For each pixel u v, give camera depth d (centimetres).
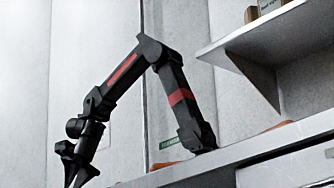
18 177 313.7
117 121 254.5
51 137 295.2
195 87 221.0
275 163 97.1
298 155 93.8
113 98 163.7
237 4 213.3
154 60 150.9
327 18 161.4
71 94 289.2
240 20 210.4
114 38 270.6
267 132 98.3
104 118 166.2
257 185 99.0
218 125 207.6
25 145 315.1
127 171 241.5
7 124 338.0
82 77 284.7
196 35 227.1
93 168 166.3
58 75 303.5
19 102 331.9
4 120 342.3
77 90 285.6
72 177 157.0
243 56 181.8
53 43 315.6
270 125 189.4
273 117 189.2
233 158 102.9
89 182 260.8
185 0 236.9
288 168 94.8
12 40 358.5
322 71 178.1
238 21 211.0
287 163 95.2
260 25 164.2
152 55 151.8
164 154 226.2
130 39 260.5
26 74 332.7
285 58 184.3
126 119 249.8
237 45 174.8
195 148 135.1
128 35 262.4
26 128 318.4
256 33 168.3
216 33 218.6
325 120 89.9
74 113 283.1
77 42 295.9
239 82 204.2
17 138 324.2
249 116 197.2
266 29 166.3
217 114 209.4
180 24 236.0
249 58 183.3
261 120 192.8
